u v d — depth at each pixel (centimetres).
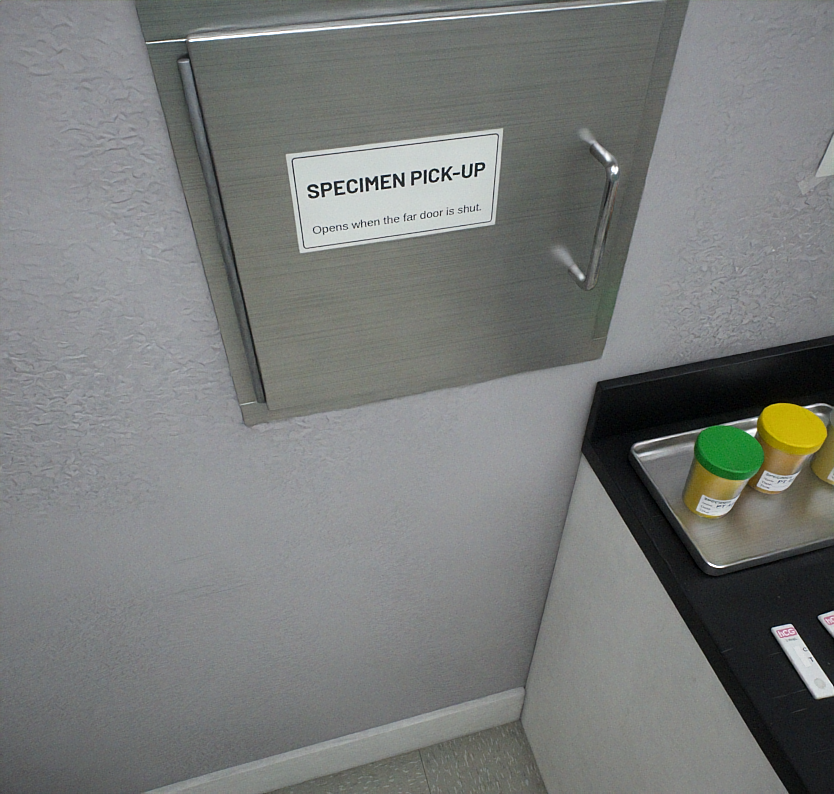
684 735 77.9
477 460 86.1
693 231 69.9
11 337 57.8
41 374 61.0
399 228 58.2
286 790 139.5
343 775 141.5
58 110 47.2
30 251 53.3
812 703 63.4
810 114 64.0
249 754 127.9
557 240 63.6
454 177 56.4
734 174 66.4
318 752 132.3
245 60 46.4
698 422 88.9
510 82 52.3
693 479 76.0
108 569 81.5
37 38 44.2
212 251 56.7
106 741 109.9
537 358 73.6
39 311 56.9
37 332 58.2
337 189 54.4
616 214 63.4
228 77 46.9
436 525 93.5
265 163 51.5
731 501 75.1
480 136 54.6
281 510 82.6
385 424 77.2
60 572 79.6
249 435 72.8
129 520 76.7
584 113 55.7
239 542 84.6
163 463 72.2
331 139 51.6
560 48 51.6
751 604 70.5
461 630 116.5
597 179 60.3
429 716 136.3
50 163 49.4
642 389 82.2
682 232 69.6
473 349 70.2
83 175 50.5
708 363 83.6
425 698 131.8
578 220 62.7
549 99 54.1
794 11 56.7
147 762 118.9
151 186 52.4
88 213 52.5
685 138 62.1
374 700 126.3
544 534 102.5
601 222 58.6
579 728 112.6
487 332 69.1
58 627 86.5
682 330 79.7
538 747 139.2
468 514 93.7
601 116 56.3
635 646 86.0
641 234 68.4
